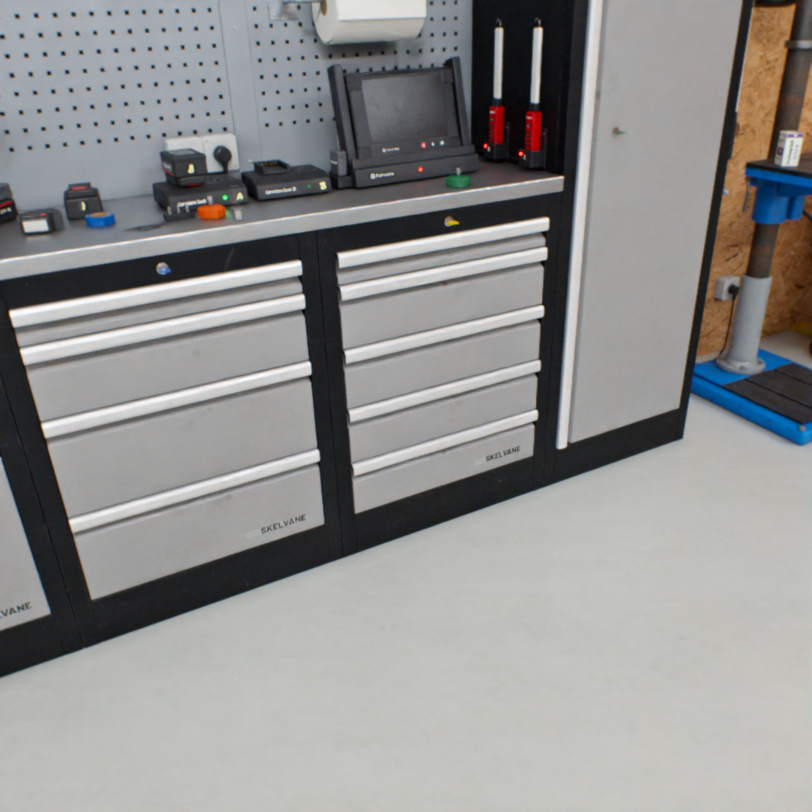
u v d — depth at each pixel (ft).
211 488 5.846
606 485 7.725
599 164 6.409
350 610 6.221
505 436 7.170
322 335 5.811
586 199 6.457
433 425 6.696
